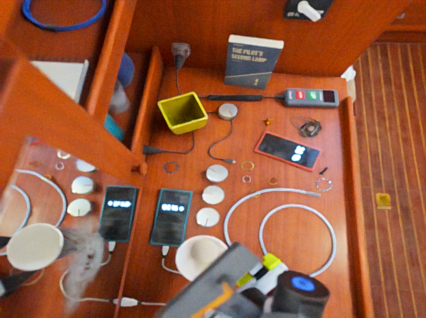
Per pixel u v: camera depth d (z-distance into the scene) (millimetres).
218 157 625
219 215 580
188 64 698
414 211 1367
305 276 306
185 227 563
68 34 419
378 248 1306
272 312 264
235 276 258
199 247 549
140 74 644
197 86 691
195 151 630
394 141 1498
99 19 429
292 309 267
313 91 657
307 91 657
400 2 475
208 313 359
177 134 645
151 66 611
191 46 625
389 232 1332
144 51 657
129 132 592
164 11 527
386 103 1580
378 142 1496
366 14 502
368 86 1620
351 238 564
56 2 440
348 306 522
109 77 381
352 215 571
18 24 424
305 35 564
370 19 513
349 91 924
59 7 437
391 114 1556
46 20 428
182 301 248
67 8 436
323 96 652
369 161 1458
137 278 537
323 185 603
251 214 581
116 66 402
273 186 602
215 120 658
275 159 624
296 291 269
